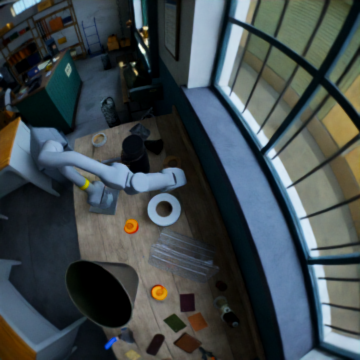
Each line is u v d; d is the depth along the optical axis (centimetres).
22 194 162.2
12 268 116.0
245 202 46.4
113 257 67.9
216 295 61.4
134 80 157.7
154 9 67.4
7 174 120.8
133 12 160.7
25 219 148.1
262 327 43.6
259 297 46.2
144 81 164.2
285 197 44.5
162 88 123.4
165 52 84.1
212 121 59.8
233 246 65.4
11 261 106.0
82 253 67.2
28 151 118.9
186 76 65.5
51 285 118.7
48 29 214.0
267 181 49.6
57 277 124.4
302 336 24.7
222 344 48.6
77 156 37.5
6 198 156.8
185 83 69.9
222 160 52.4
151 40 90.2
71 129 202.2
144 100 129.6
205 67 59.8
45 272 124.2
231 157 53.0
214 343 49.1
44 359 34.0
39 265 126.5
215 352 46.3
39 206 157.7
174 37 57.1
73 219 155.1
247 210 45.3
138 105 230.6
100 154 91.8
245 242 53.0
